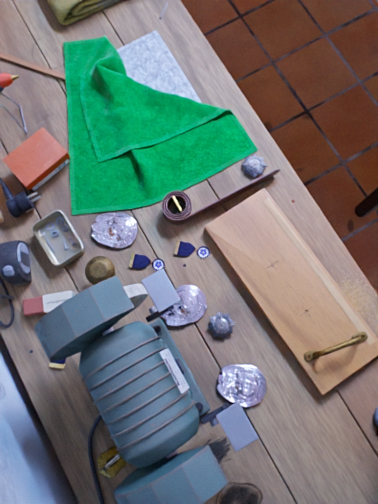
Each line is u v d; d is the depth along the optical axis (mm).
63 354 619
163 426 552
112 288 573
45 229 809
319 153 1780
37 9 918
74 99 866
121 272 792
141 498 518
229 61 1880
